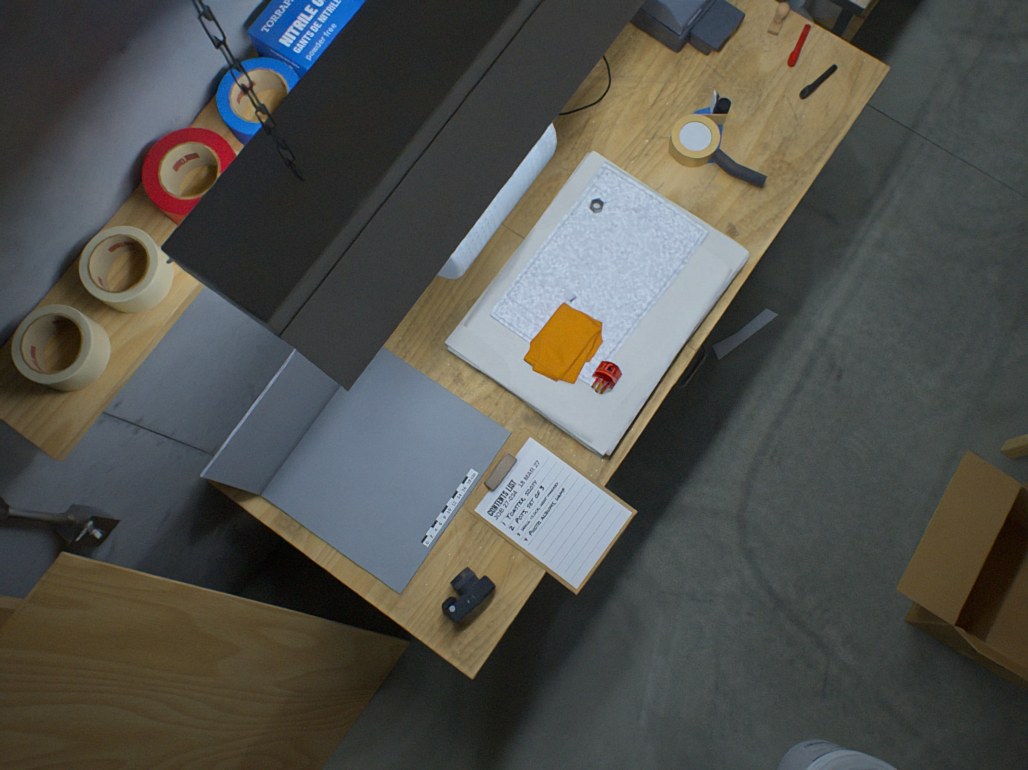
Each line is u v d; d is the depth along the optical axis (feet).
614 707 8.773
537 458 6.476
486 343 6.593
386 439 6.532
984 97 10.114
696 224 6.745
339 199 2.225
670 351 6.543
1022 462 9.202
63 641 4.632
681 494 9.214
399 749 8.736
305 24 3.782
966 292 9.615
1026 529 9.023
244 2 3.792
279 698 7.113
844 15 7.670
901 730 8.663
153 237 3.832
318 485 6.470
